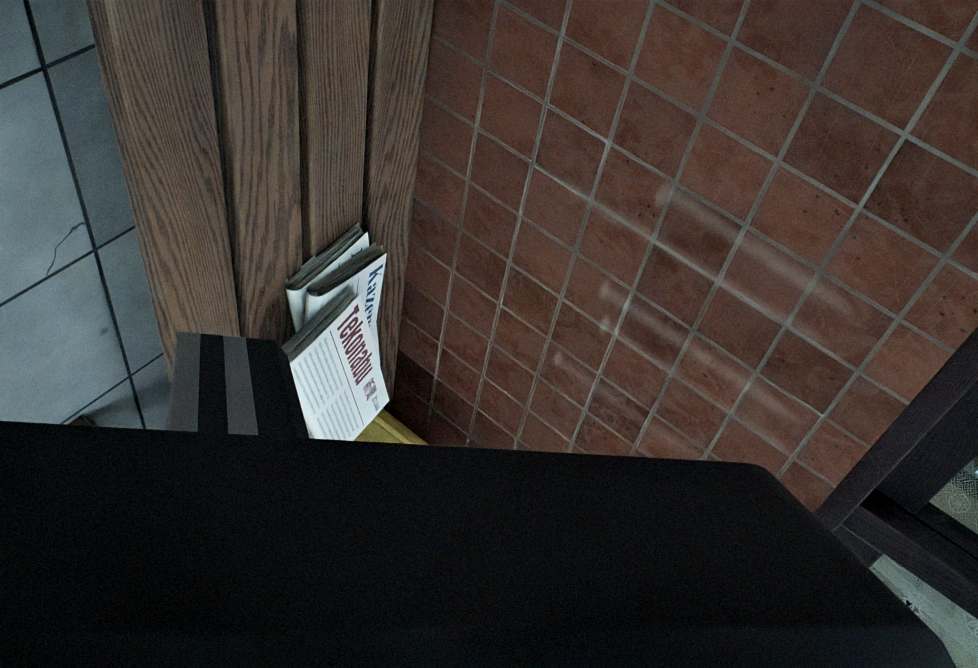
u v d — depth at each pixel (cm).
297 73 74.7
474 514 6.4
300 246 90.0
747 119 75.4
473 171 100.8
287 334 98.0
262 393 10.7
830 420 88.2
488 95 92.7
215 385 10.6
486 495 6.6
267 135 76.0
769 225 79.9
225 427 9.5
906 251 73.0
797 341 85.2
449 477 6.8
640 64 79.0
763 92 73.1
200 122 68.8
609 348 103.1
